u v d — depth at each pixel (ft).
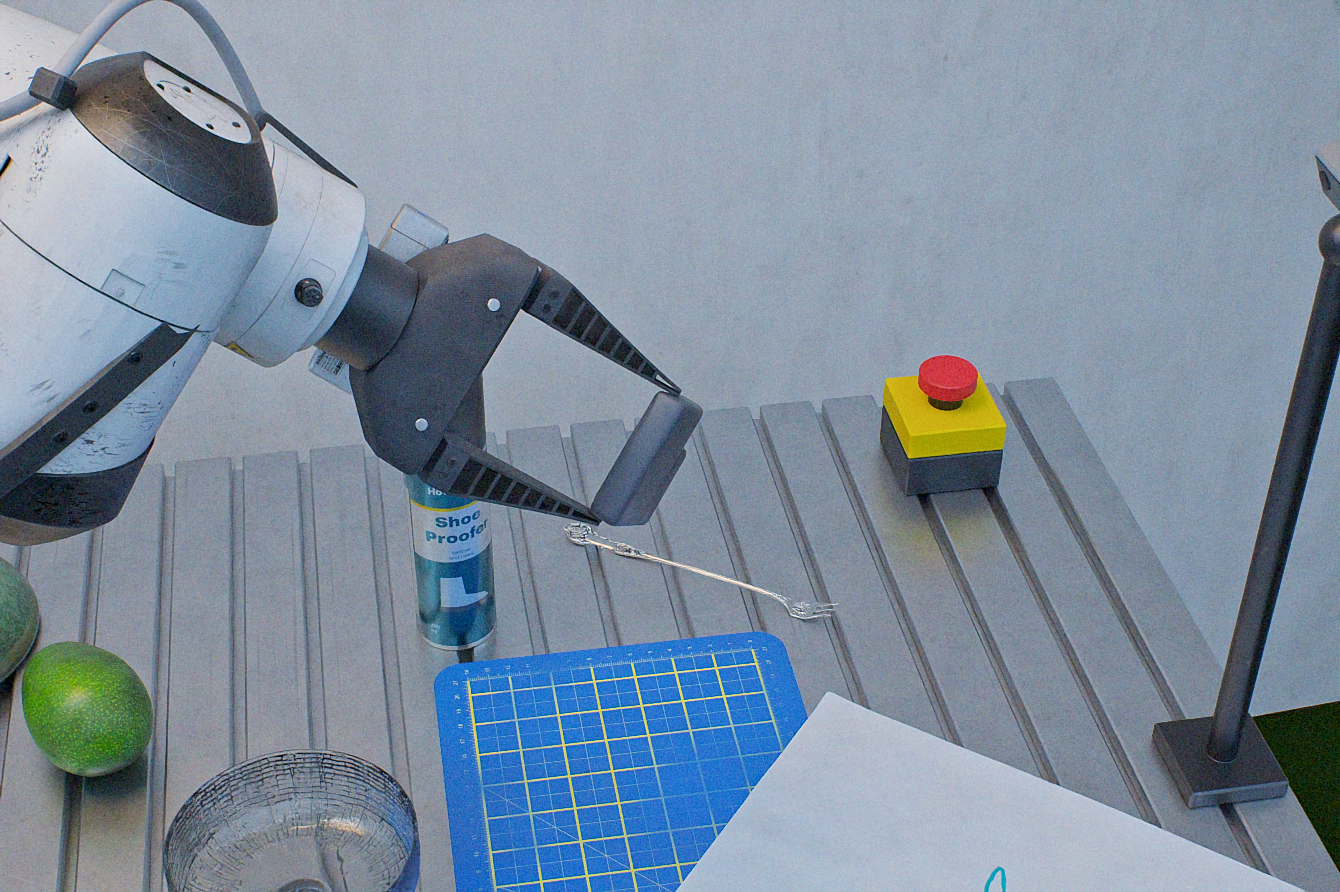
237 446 5.572
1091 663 4.074
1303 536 6.865
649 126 5.288
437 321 2.859
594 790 3.773
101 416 2.373
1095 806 3.744
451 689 3.989
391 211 5.251
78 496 2.417
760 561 4.324
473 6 4.965
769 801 3.749
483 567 4.002
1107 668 4.063
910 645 4.172
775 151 5.430
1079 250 5.888
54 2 4.702
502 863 3.628
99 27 2.386
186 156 2.316
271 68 4.932
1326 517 6.837
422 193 5.241
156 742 3.931
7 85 2.432
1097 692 4.009
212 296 2.398
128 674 3.758
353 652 4.084
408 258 3.040
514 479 3.021
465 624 4.053
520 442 4.662
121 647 4.091
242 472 4.627
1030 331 6.026
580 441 4.667
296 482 4.535
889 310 5.848
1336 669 7.338
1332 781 7.140
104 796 3.762
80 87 2.348
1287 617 7.097
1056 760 3.855
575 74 5.145
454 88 5.085
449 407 2.909
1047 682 4.029
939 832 3.703
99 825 3.704
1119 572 4.304
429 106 5.098
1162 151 5.748
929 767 3.835
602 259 5.500
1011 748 3.880
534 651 4.148
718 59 5.220
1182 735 3.857
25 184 2.322
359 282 2.799
